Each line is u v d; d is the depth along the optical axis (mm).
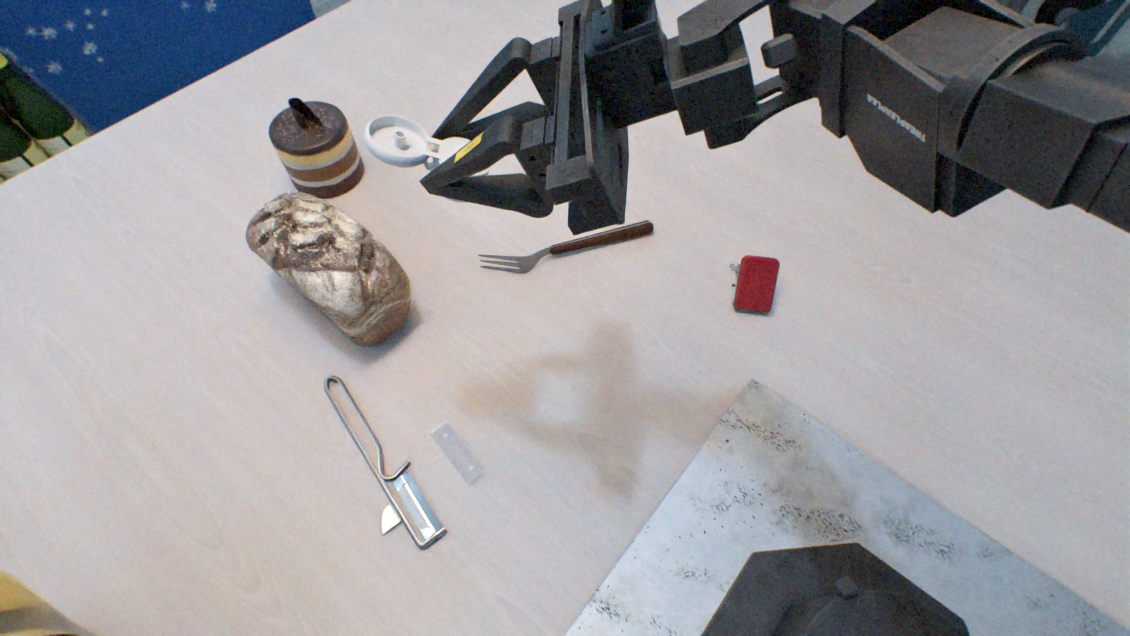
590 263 635
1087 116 152
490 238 653
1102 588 460
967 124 186
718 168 717
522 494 498
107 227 658
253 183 697
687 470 502
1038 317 600
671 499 488
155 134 744
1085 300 612
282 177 703
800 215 675
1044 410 543
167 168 710
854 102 236
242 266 629
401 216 670
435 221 666
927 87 193
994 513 492
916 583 454
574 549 474
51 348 572
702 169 716
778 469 503
